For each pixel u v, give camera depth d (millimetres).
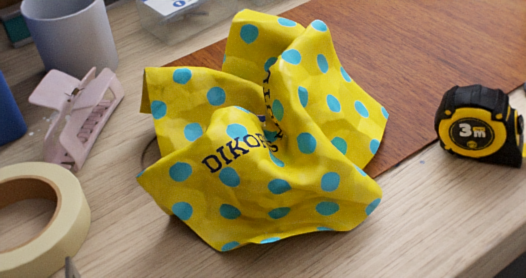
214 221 407
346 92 455
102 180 465
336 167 379
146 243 413
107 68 523
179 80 464
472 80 517
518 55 540
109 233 423
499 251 401
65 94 482
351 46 573
